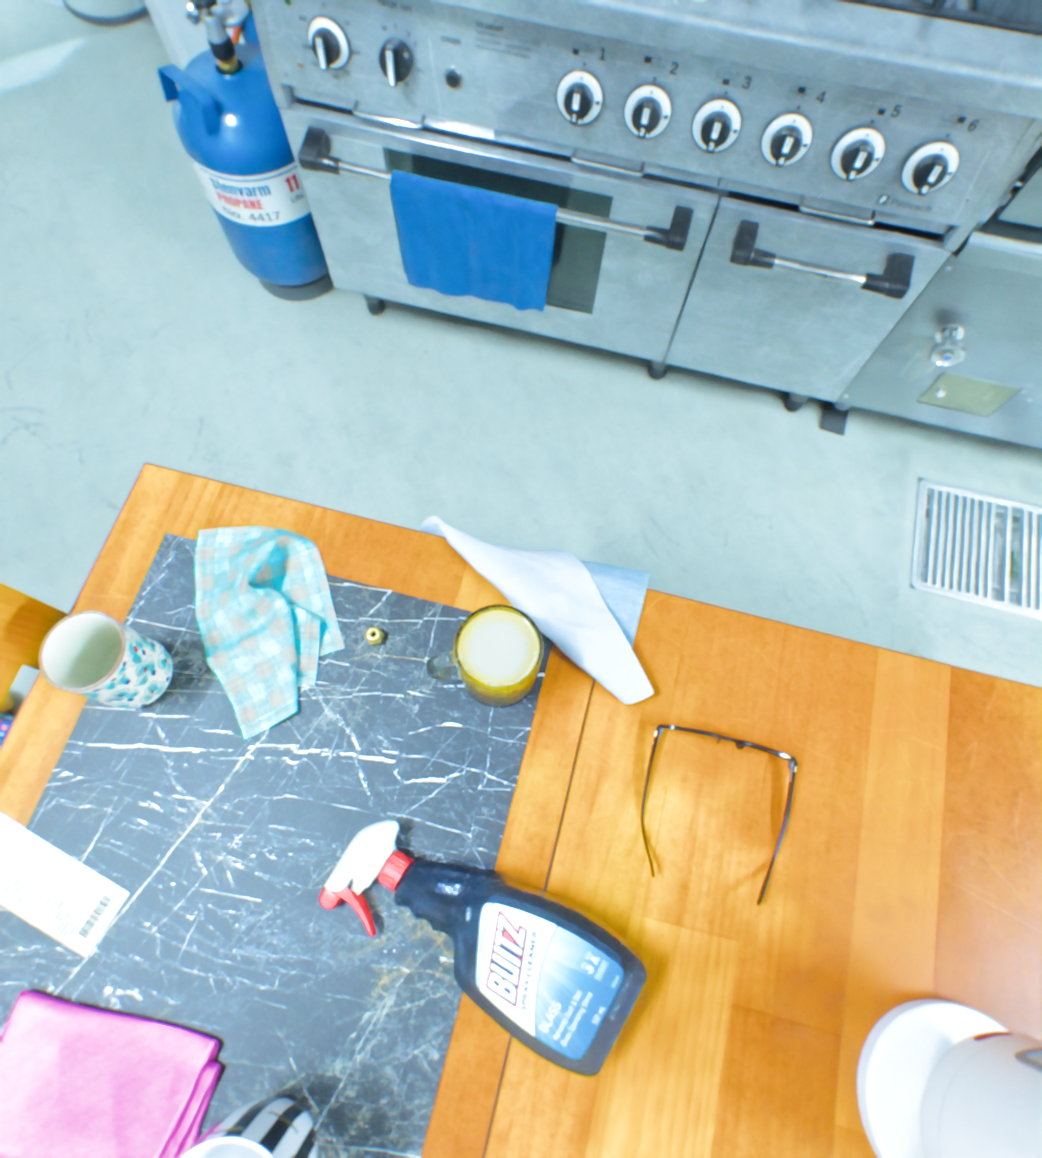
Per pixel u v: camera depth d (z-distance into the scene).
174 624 0.713
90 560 1.555
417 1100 0.583
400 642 0.712
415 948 0.620
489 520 1.605
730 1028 0.606
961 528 1.753
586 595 0.725
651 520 1.613
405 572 0.739
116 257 1.832
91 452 1.643
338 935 0.622
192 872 0.637
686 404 1.718
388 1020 0.601
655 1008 0.610
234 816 0.654
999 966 0.626
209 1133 0.487
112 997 0.603
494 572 0.716
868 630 1.537
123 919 0.623
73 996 0.603
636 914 0.634
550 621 0.701
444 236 1.307
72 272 1.813
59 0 2.138
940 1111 0.496
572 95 1.053
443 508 1.613
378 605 0.724
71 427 1.664
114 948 0.616
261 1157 0.563
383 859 0.613
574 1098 0.587
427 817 0.657
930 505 1.655
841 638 0.725
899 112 0.993
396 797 0.662
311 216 1.561
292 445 1.659
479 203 1.218
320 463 1.645
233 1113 0.517
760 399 1.727
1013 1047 0.498
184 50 1.990
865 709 0.700
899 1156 0.562
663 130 1.080
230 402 1.695
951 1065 0.512
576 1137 0.578
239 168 1.403
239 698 0.687
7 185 1.902
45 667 0.598
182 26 1.929
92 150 1.951
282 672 0.686
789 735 0.690
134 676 0.626
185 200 1.900
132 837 0.646
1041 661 1.522
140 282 1.808
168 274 1.818
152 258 1.834
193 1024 0.598
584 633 0.697
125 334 1.754
